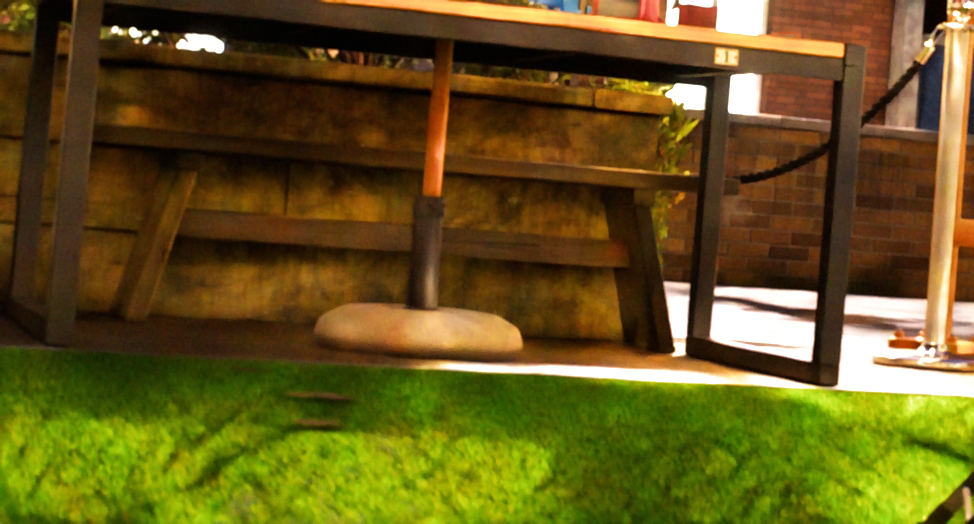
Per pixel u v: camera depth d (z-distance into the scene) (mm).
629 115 6289
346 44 5620
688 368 5460
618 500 2938
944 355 6237
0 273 5687
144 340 4965
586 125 6244
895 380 5624
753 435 3928
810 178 12308
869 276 12439
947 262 6293
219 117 5882
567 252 6017
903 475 3415
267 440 3272
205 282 5870
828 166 5253
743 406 4527
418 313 5131
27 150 5325
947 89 6313
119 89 5790
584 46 5000
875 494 3229
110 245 5783
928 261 12566
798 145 12287
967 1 6306
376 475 3016
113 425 3320
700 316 5936
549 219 6205
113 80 5785
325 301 5983
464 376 4675
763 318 8536
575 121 6232
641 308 6059
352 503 2696
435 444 3438
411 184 6065
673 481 3146
